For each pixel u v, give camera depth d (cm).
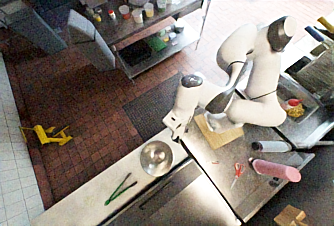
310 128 77.1
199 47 221.1
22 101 191.7
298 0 255.4
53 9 271.7
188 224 48.8
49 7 273.7
